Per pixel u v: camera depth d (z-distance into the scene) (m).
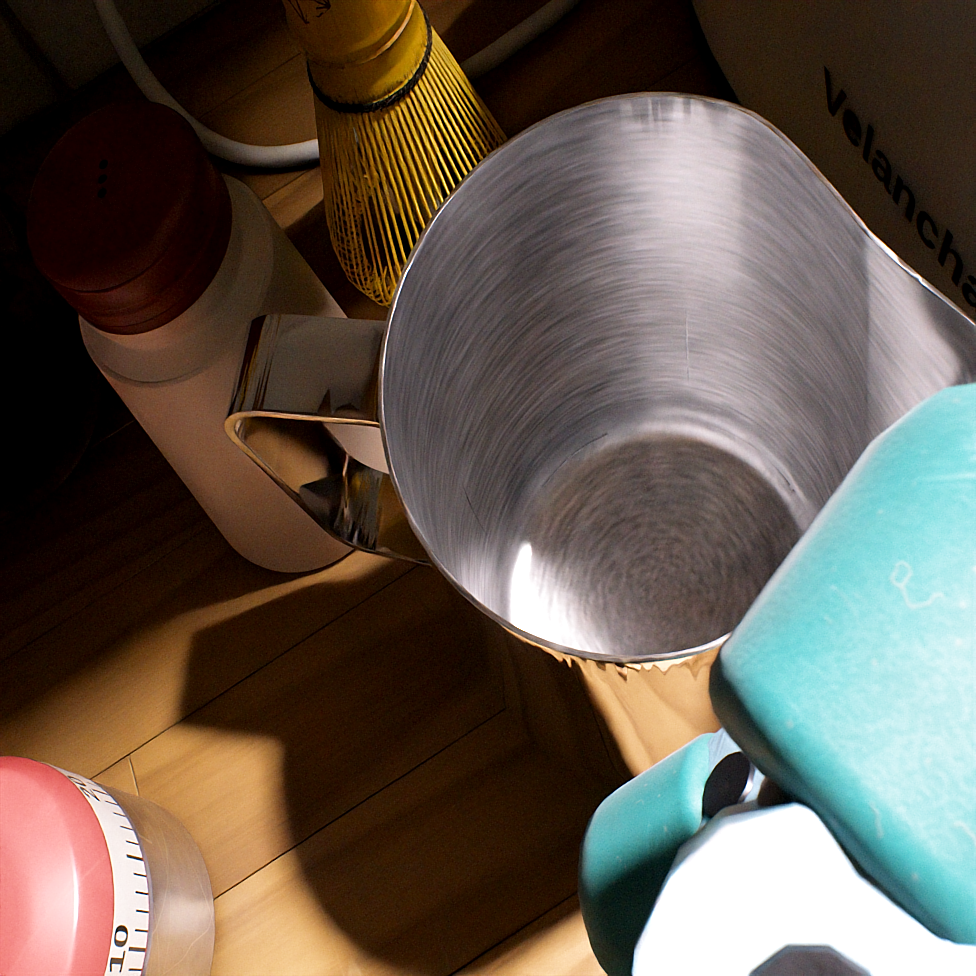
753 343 0.228
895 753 0.052
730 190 0.186
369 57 0.235
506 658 0.164
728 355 0.239
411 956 0.240
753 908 0.053
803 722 0.054
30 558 0.299
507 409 0.238
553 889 0.238
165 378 0.210
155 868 0.228
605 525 0.265
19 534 0.303
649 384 0.260
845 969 0.051
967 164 0.192
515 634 0.145
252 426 0.195
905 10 0.190
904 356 0.164
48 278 0.193
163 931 0.224
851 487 0.062
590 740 0.183
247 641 0.276
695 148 0.180
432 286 0.181
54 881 0.201
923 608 0.053
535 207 0.191
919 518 0.056
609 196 0.195
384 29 0.232
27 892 0.199
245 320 0.210
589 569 0.262
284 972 0.245
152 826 0.238
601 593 0.259
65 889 0.201
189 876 0.242
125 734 0.274
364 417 0.174
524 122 0.316
